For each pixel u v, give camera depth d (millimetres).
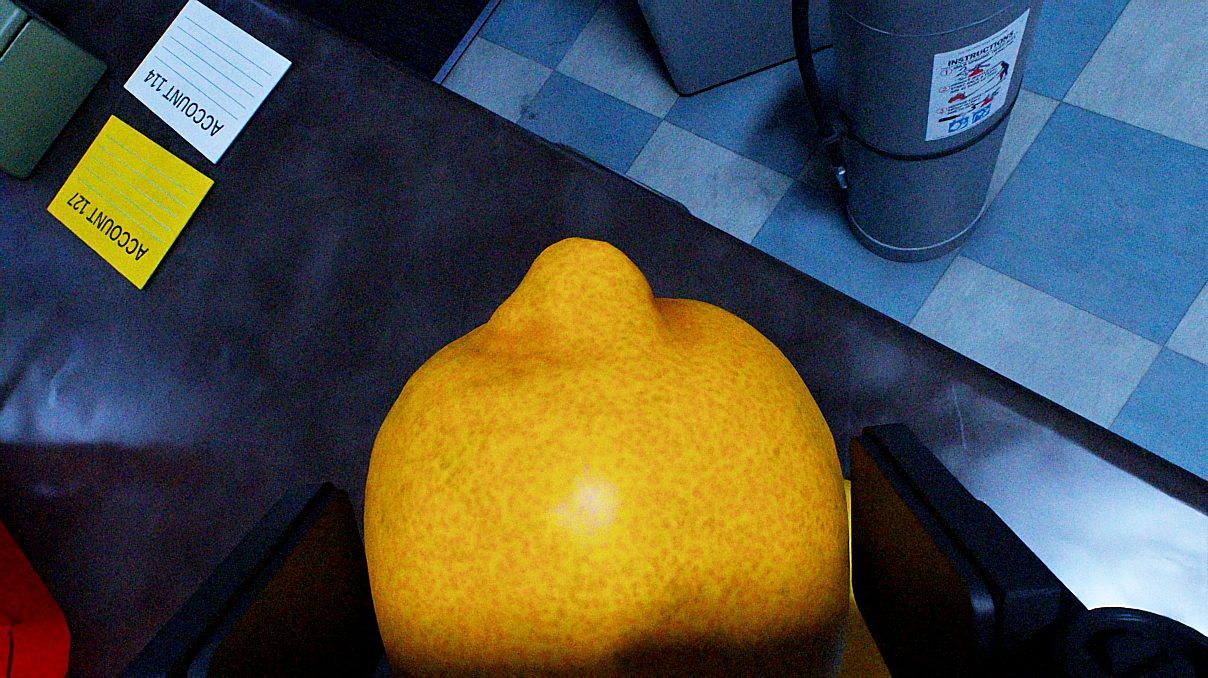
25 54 437
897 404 246
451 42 1591
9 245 459
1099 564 214
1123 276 1004
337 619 95
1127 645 60
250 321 365
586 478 76
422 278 334
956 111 730
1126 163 1044
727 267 282
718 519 79
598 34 1458
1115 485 218
